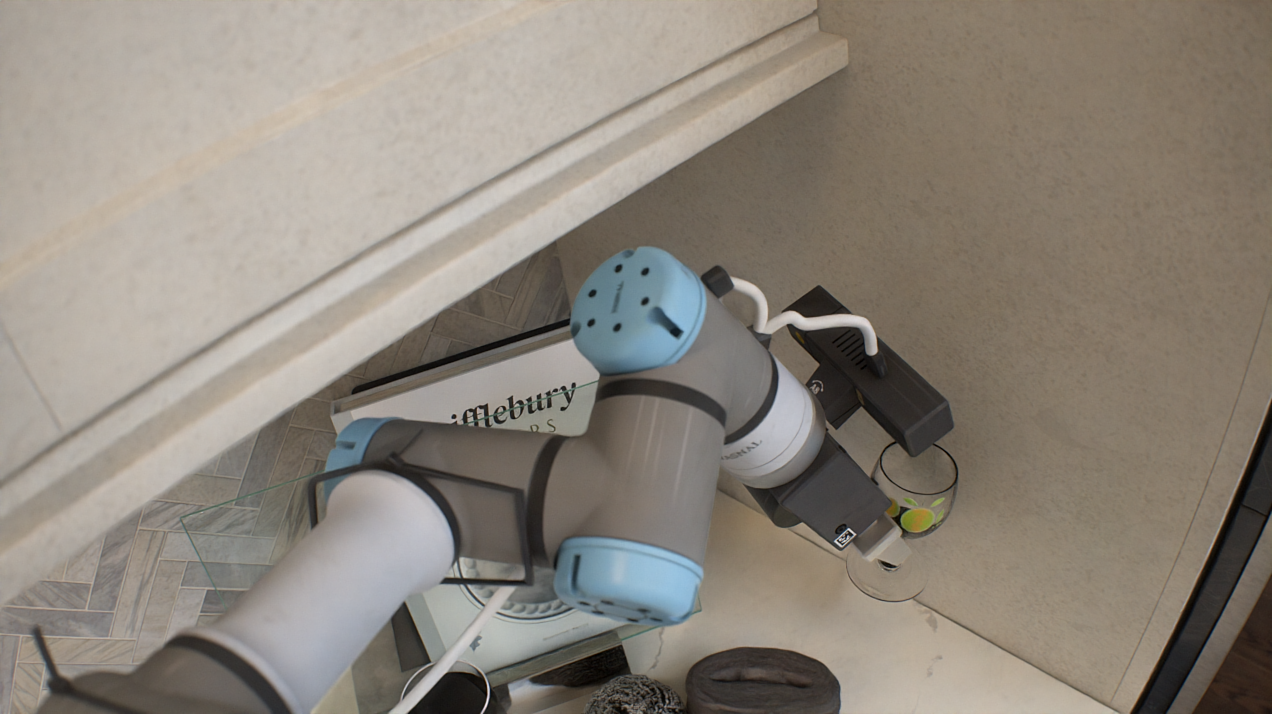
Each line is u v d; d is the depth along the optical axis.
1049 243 0.490
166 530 0.676
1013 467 0.601
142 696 0.257
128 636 0.678
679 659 0.751
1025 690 0.671
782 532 0.840
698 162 0.667
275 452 0.725
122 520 0.307
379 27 0.320
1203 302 0.433
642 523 0.379
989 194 0.503
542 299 0.879
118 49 0.256
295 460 0.743
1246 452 0.454
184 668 0.275
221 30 0.279
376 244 0.373
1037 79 0.440
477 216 0.398
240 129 0.298
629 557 0.373
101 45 0.252
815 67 0.501
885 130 0.532
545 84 0.375
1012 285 0.525
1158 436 0.498
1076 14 0.403
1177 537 0.521
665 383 0.408
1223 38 0.351
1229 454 0.464
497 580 0.415
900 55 0.495
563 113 0.388
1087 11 0.398
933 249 0.555
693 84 0.466
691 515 0.390
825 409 0.512
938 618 0.740
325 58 0.310
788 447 0.483
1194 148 0.394
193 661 0.279
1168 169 0.411
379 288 0.366
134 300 0.284
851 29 0.508
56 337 0.268
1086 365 0.513
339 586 0.341
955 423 0.620
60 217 0.263
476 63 0.347
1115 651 0.612
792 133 0.587
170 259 0.289
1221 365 0.442
